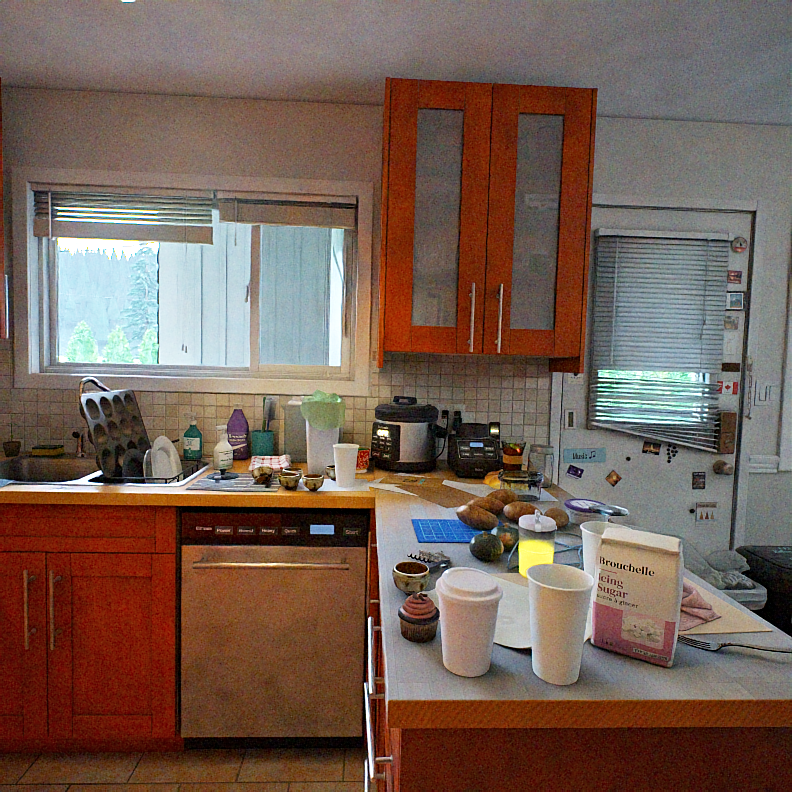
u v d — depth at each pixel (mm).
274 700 1696
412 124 1873
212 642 1675
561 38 1711
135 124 2156
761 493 2371
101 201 2177
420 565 969
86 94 2140
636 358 2275
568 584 743
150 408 2221
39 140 2143
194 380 2214
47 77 2041
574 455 2320
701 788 719
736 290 2309
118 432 1875
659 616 731
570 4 1550
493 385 2279
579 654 691
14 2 1609
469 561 1114
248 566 1604
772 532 2385
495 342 1930
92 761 1717
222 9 1615
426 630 783
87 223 2170
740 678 715
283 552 1668
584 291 1938
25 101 2131
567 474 2323
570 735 706
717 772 718
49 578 1591
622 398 2279
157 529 1636
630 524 2353
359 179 2209
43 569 1628
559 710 659
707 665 744
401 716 650
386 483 1799
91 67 1961
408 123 1872
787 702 671
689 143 2261
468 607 685
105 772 1674
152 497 1600
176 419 2228
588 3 1544
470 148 1887
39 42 1812
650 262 2250
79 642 1654
